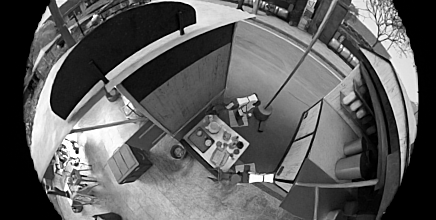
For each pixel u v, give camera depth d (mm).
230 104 893
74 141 1172
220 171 650
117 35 274
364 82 781
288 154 1555
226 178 642
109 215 735
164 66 604
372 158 577
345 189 703
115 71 362
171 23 435
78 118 222
